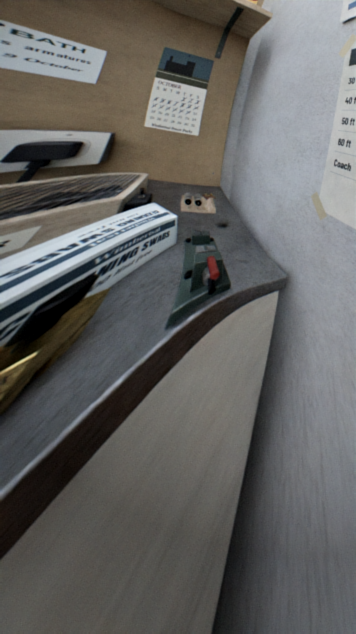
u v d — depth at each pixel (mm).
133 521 157
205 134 568
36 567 135
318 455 192
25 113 328
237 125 672
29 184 258
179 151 507
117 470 146
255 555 242
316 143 315
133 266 182
